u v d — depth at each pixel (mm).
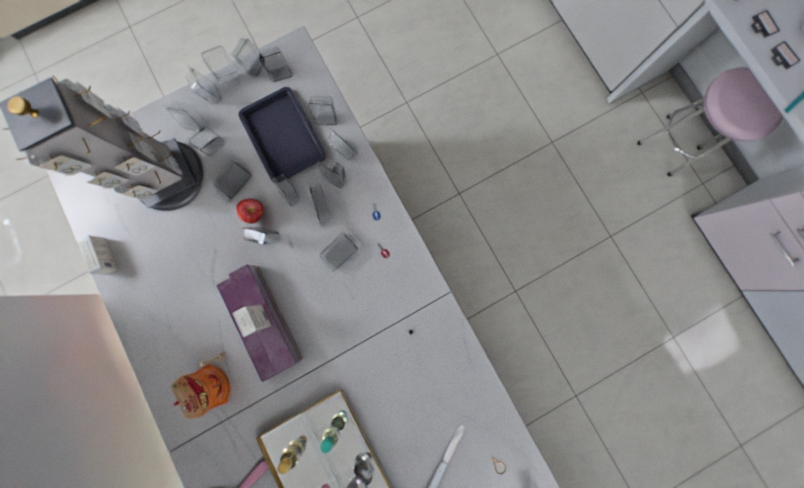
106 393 1096
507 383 1928
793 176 1652
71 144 766
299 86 1165
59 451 896
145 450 1113
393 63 2160
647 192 2053
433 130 2106
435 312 1073
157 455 1142
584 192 2055
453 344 1061
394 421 1036
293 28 2192
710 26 1656
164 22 2202
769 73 1309
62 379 998
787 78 1306
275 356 992
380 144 2098
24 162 2097
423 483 1015
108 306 1081
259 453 1027
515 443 1026
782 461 1872
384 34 2184
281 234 1105
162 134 1147
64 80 778
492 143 2094
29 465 826
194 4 2216
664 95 2125
